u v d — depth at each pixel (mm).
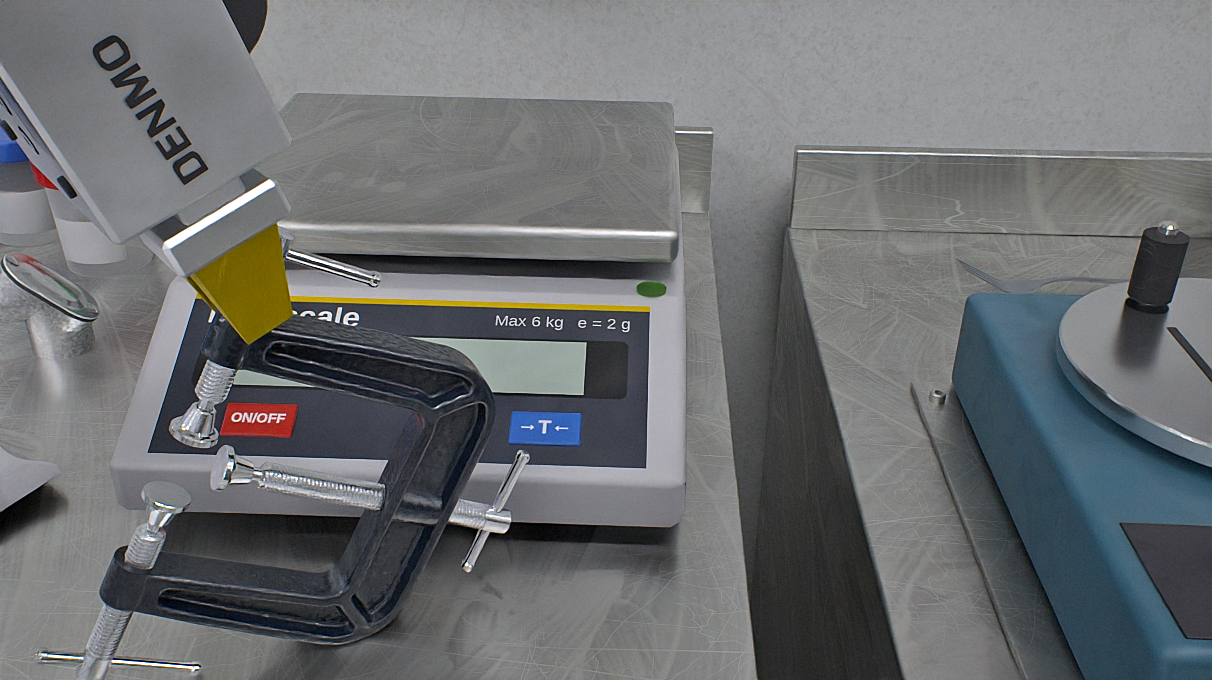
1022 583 485
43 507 498
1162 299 544
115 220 284
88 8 261
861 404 616
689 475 523
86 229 678
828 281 749
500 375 487
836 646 588
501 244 513
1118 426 487
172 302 512
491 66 809
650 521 467
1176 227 533
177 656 422
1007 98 805
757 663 944
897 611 475
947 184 802
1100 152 795
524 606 446
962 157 792
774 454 868
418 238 514
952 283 748
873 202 811
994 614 474
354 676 413
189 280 354
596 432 471
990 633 465
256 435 471
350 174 565
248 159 299
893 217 816
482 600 449
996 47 788
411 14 794
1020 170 795
